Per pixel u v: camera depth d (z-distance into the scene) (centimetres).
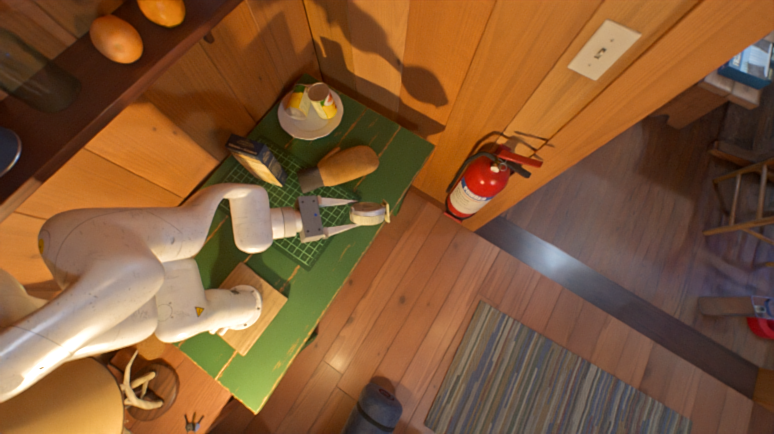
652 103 56.9
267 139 99.1
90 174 65.0
